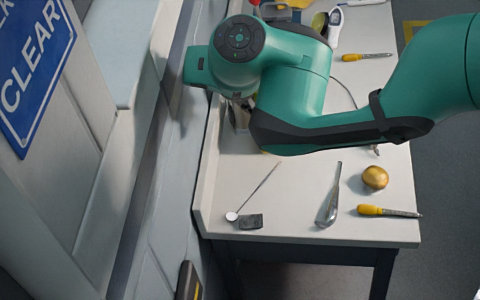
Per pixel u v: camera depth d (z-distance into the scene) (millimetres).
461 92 578
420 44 608
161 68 886
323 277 1565
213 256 1301
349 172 1170
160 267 883
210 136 1182
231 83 786
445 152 2125
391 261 1155
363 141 675
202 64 862
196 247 1130
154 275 848
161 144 884
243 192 1178
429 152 2137
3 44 439
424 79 596
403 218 1077
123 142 716
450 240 1881
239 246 1218
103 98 650
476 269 1797
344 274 1561
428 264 1837
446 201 1984
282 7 1502
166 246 910
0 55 434
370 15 1495
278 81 741
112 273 675
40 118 497
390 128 627
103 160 654
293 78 735
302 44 743
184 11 1034
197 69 864
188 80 865
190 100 1077
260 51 712
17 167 465
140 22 794
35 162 495
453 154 2113
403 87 614
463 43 568
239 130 1285
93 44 777
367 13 1503
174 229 959
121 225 707
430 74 591
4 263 604
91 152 616
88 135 616
